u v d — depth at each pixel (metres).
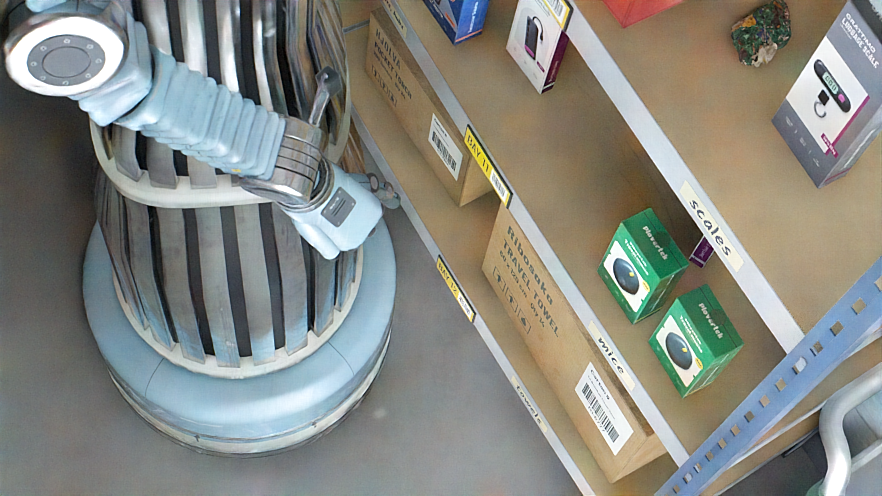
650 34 1.215
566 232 1.521
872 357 1.612
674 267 1.400
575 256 1.511
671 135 1.170
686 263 1.409
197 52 1.037
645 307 1.457
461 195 1.873
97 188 1.291
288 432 1.662
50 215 1.764
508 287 1.806
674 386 1.483
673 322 1.415
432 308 1.968
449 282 1.873
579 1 1.200
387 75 1.878
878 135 1.269
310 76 1.139
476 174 1.842
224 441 1.630
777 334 1.161
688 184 1.168
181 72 0.878
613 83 1.199
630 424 1.633
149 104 0.846
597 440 1.763
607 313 1.493
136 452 1.667
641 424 1.612
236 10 1.004
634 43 1.202
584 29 1.199
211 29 1.048
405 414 1.869
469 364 1.950
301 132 1.015
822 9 1.320
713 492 1.858
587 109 1.616
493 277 1.844
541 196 1.530
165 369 1.524
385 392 1.872
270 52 1.077
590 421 1.754
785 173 1.201
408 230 2.013
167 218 1.222
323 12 1.159
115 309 1.529
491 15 1.624
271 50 1.075
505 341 1.838
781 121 1.208
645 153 1.620
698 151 1.173
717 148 1.184
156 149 1.109
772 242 1.159
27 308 1.685
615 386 1.623
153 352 1.526
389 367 1.893
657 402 1.465
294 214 1.114
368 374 1.747
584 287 1.497
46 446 1.611
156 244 1.300
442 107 1.788
